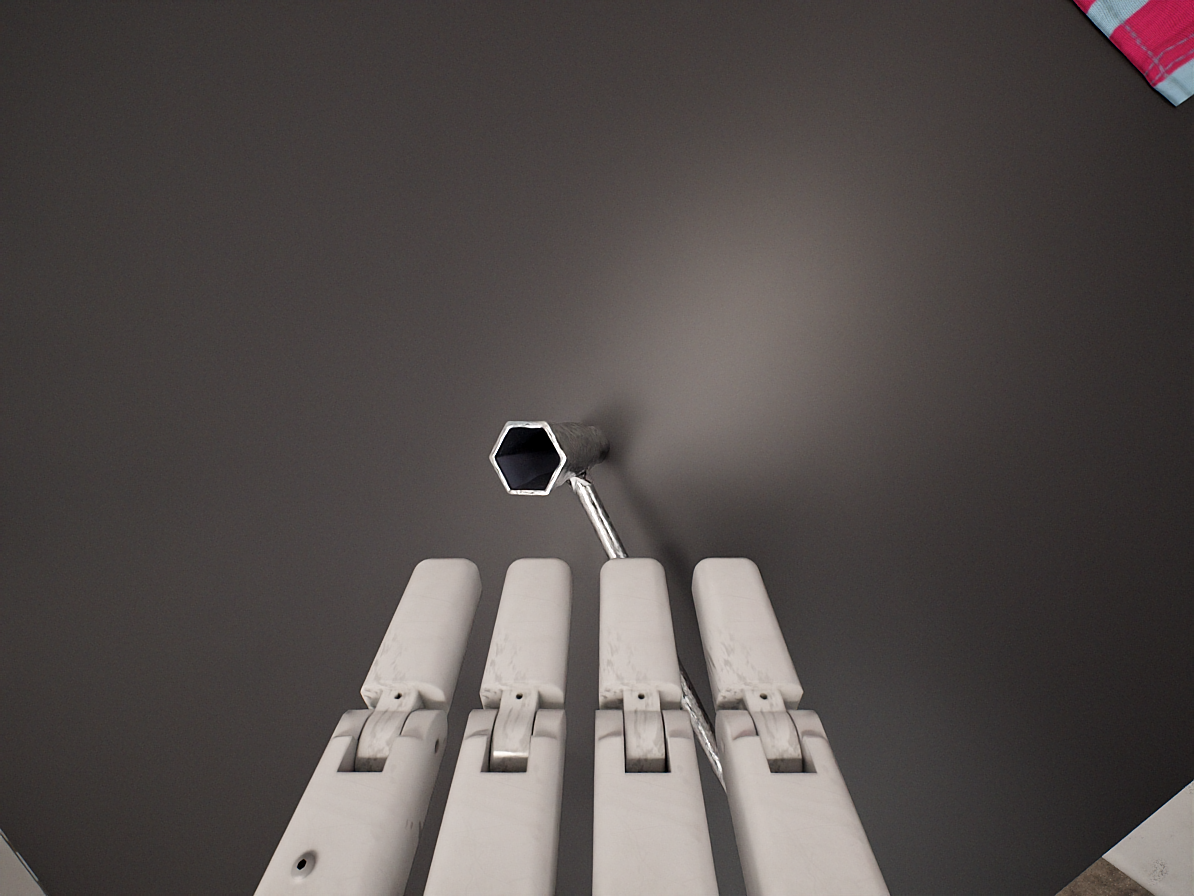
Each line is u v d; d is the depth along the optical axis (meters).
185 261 0.268
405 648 0.082
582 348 0.208
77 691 0.317
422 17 0.219
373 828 0.060
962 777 0.177
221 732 0.283
